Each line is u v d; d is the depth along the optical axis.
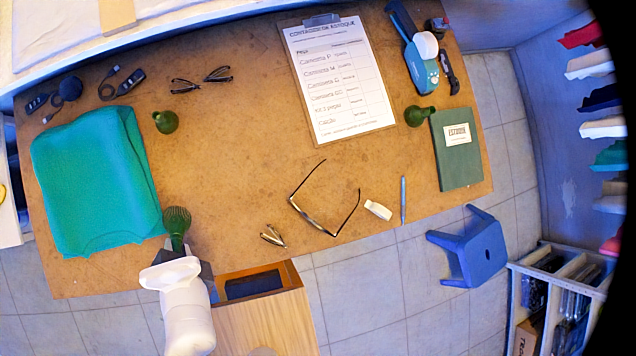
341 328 1.610
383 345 1.606
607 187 0.738
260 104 0.806
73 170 0.787
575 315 0.972
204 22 0.794
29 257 1.627
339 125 0.799
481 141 0.800
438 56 0.800
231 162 0.805
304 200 0.802
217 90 0.807
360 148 0.803
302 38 0.799
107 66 0.811
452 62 0.804
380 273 1.612
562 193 1.377
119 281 0.803
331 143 0.800
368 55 0.798
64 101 0.810
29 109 0.796
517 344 1.434
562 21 1.043
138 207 0.766
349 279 1.613
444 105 0.803
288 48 0.800
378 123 0.798
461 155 0.784
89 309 1.621
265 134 0.805
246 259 0.802
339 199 0.802
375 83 0.798
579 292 0.907
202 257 0.802
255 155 0.805
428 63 0.714
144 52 0.810
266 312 0.945
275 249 0.801
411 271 1.611
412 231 1.614
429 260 1.611
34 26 0.318
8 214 0.878
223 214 0.803
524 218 1.607
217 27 0.810
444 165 0.784
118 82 0.810
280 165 0.804
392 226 0.800
